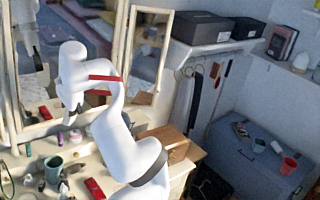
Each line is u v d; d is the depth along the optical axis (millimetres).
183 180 1345
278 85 2088
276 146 1933
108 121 597
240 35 1433
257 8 1849
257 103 2278
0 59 812
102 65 671
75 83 630
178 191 1380
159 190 647
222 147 2088
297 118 2019
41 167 1084
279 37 1812
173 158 1240
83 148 1197
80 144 1167
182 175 1302
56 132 1228
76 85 634
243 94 2372
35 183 1036
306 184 2063
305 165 1870
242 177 1986
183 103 1521
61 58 668
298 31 1789
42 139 1148
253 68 2234
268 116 2220
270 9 1984
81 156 1212
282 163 1746
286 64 1830
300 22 1839
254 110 2317
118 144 580
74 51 671
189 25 1173
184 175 1319
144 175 597
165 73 1540
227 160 2076
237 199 2097
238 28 1403
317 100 1867
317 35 1767
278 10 1946
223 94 2172
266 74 2151
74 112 861
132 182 602
